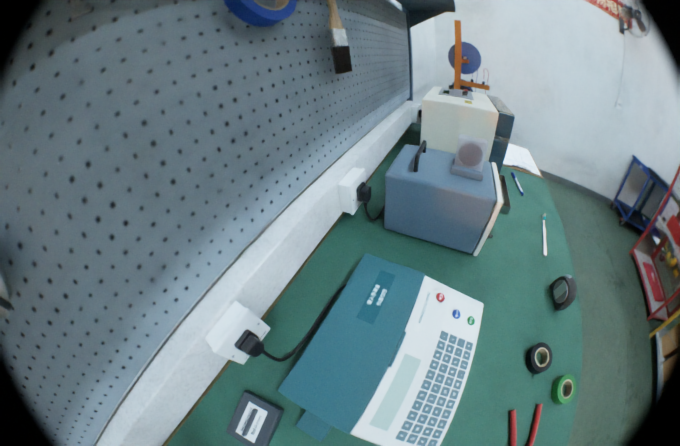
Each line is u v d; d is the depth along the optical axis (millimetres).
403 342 268
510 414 158
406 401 206
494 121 528
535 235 427
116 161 123
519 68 1310
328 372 243
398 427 179
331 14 273
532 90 1362
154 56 117
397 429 177
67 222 78
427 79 1516
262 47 231
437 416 185
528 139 1724
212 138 223
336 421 186
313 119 388
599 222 1110
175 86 155
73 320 73
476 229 375
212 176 238
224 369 304
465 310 302
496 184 348
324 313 386
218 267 278
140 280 166
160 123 156
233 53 199
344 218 590
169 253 202
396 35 643
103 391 79
